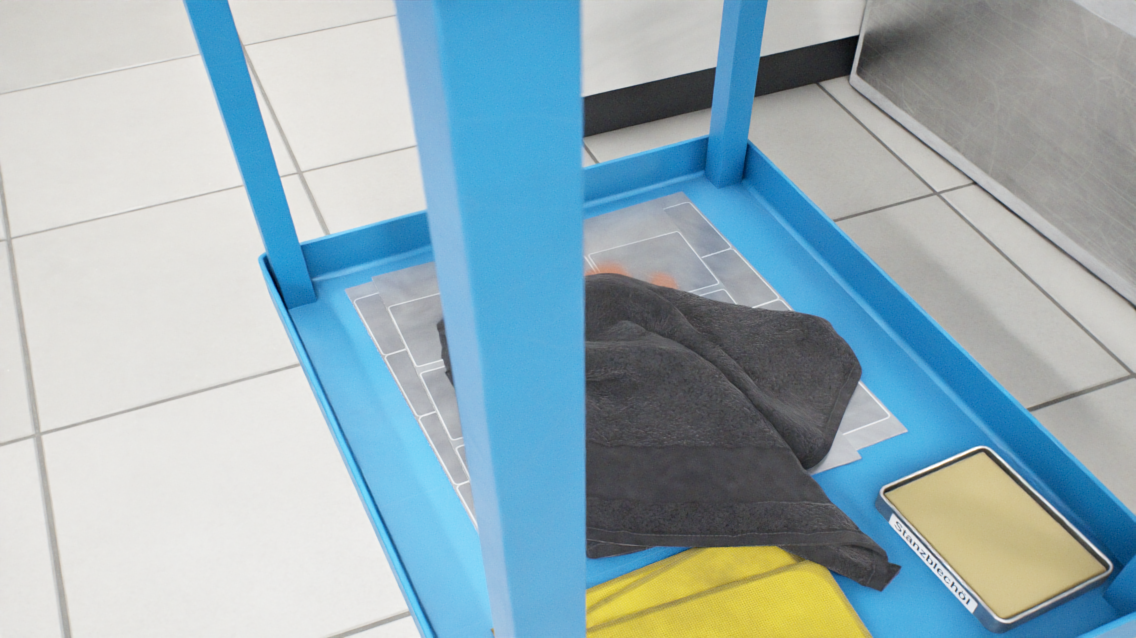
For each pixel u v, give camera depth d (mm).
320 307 914
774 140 1289
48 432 1003
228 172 1263
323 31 1471
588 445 765
